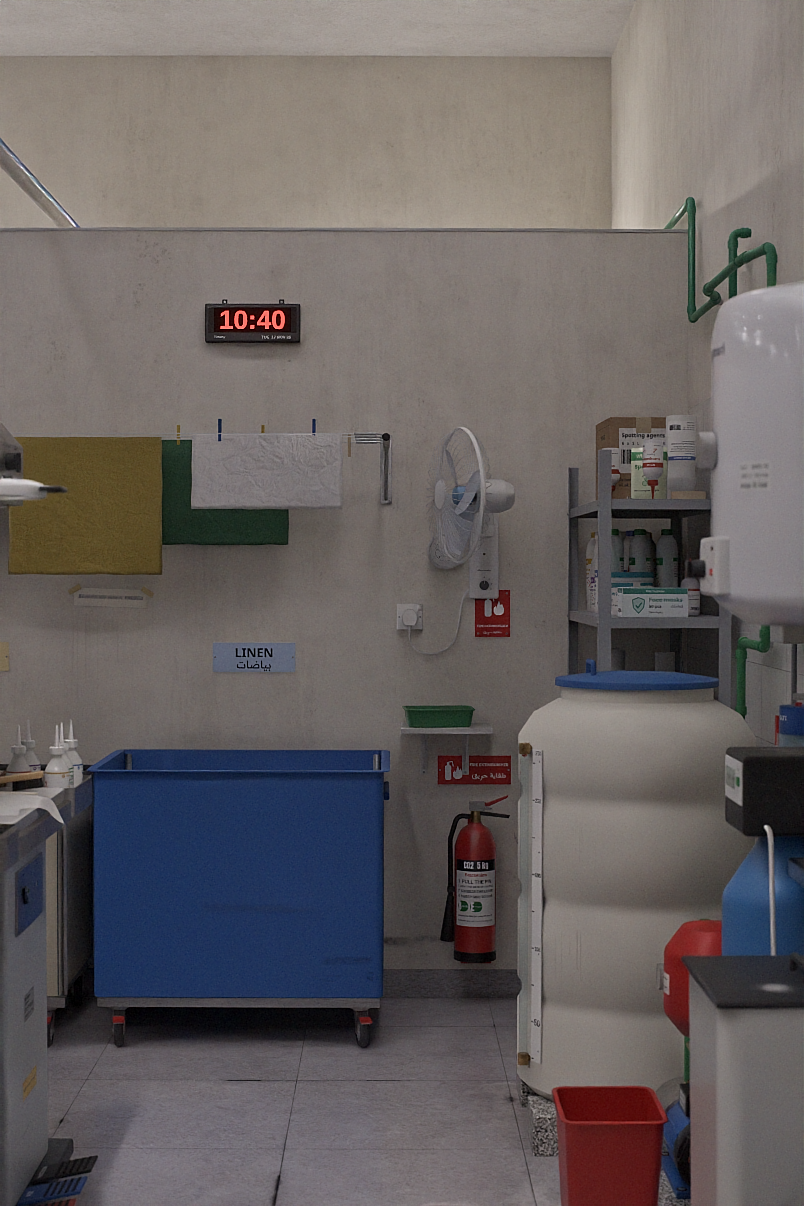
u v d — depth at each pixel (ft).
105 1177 13.685
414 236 19.468
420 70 26.150
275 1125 15.023
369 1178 13.701
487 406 19.494
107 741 19.513
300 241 19.461
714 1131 9.539
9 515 18.765
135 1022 18.461
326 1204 13.126
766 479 9.477
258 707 19.518
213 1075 16.521
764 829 11.274
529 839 14.782
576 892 14.329
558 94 26.166
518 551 19.514
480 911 19.018
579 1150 11.591
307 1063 16.945
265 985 17.433
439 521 19.136
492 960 19.106
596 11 24.008
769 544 9.468
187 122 26.140
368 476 19.495
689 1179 12.525
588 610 19.046
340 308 19.472
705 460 9.880
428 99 26.156
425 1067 16.818
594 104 26.171
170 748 19.518
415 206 26.174
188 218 26.157
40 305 19.453
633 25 23.775
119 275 19.454
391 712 19.527
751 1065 9.352
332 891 17.426
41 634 19.495
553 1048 14.499
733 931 11.438
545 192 26.182
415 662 19.522
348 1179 13.677
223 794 17.409
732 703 16.929
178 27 24.759
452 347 19.484
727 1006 9.317
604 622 16.491
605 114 26.173
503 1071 16.684
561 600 19.523
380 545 19.505
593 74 26.166
